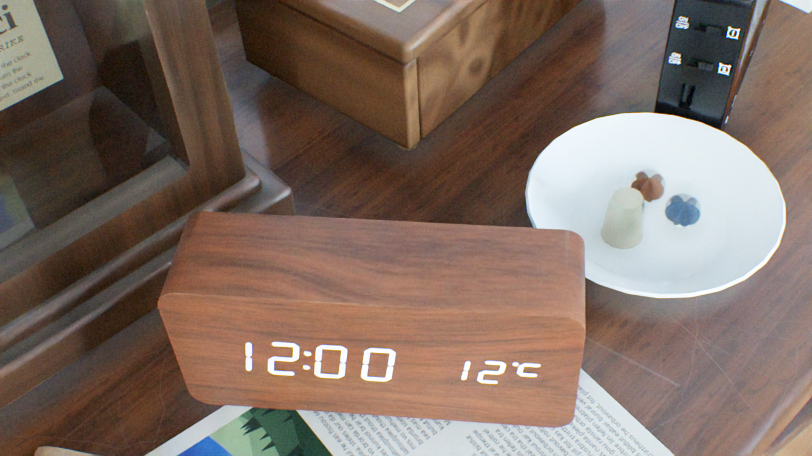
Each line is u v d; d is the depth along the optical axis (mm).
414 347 368
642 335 427
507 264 362
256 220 382
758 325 428
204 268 367
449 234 373
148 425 408
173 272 368
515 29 516
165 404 415
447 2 459
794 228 462
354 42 465
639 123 483
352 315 358
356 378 387
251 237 376
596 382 413
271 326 368
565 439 396
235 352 383
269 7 493
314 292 357
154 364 428
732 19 437
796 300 436
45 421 412
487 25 491
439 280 359
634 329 429
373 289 357
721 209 464
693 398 406
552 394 380
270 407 409
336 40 473
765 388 408
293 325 366
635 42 553
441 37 458
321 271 364
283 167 501
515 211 476
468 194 484
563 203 465
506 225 470
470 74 501
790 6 566
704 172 474
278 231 378
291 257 369
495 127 514
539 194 456
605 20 566
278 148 510
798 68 533
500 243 369
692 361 417
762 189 453
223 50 563
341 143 511
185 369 395
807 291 438
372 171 497
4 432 409
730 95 473
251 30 517
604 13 570
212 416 409
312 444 399
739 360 417
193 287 361
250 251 372
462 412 396
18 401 419
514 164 496
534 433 398
